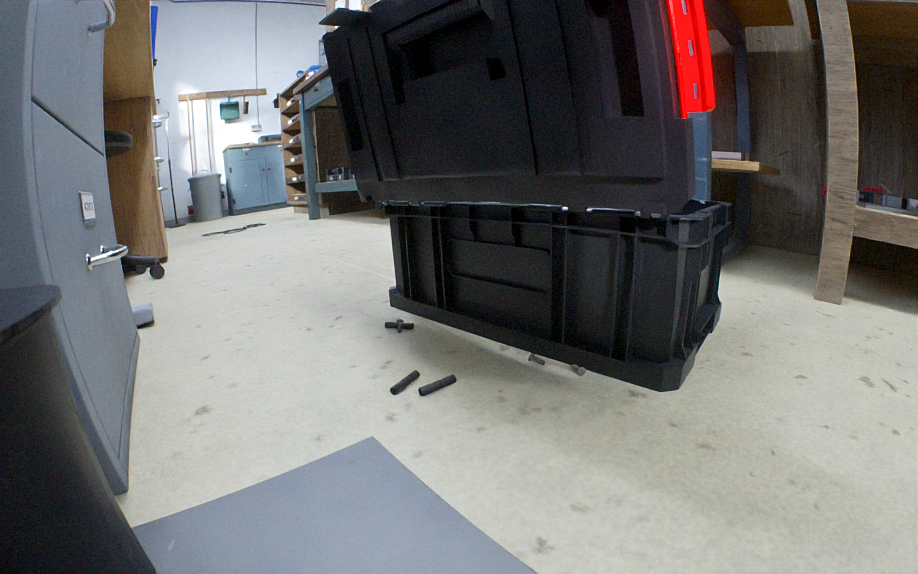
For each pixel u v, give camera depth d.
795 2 0.773
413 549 0.231
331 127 2.601
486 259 0.557
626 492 0.269
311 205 2.491
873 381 0.328
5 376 0.089
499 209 0.516
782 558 0.173
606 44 0.299
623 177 0.339
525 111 0.366
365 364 0.511
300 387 0.455
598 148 0.333
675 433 0.328
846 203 0.528
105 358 0.329
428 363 0.507
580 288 0.462
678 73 0.271
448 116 0.436
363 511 0.265
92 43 0.354
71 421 0.134
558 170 0.372
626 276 0.415
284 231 2.043
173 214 3.898
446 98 0.426
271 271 1.090
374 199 0.633
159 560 0.193
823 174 0.902
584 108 0.326
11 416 0.089
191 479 0.287
